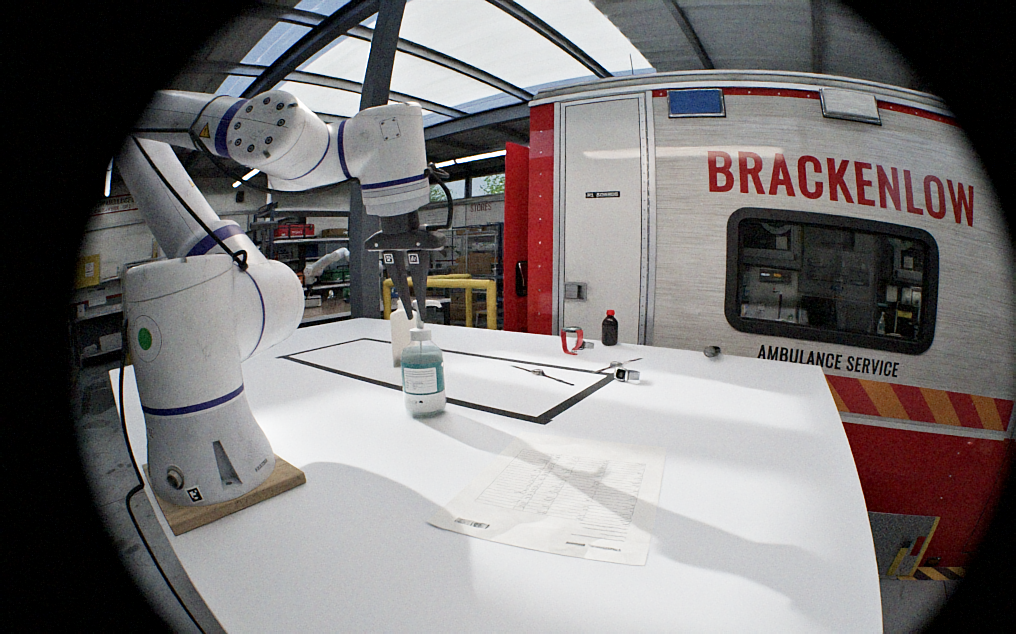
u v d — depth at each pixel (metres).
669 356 1.200
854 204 1.174
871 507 1.304
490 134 6.454
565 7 2.454
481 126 4.955
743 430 0.657
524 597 0.308
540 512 0.442
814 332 1.355
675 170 1.498
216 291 0.365
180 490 0.326
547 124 1.716
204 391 0.356
